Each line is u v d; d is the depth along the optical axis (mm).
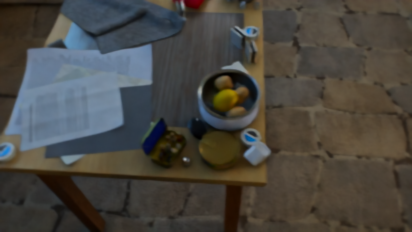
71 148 944
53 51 1125
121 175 901
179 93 1042
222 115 980
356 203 1572
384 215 1537
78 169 909
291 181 1641
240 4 1251
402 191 1597
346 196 1592
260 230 1517
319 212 1554
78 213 1331
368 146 1736
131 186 1654
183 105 1016
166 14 1234
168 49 1150
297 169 1676
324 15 2306
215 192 1623
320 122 1825
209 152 899
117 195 1627
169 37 1183
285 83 1984
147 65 1111
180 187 1643
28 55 1124
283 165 1690
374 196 1588
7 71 2101
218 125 939
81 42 1182
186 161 885
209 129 967
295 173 1664
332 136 1774
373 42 2149
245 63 1105
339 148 1734
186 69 1097
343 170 1665
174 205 1593
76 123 988
